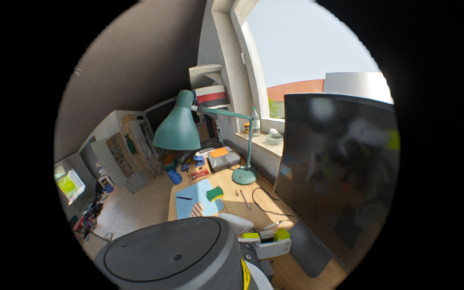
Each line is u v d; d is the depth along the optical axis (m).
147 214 0.830
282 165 0.191
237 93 0.594
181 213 0.328
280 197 0.220
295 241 0.124
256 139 0.545
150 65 0.684
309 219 0.105
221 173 0.586
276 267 0.075
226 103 0.678
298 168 0.142
